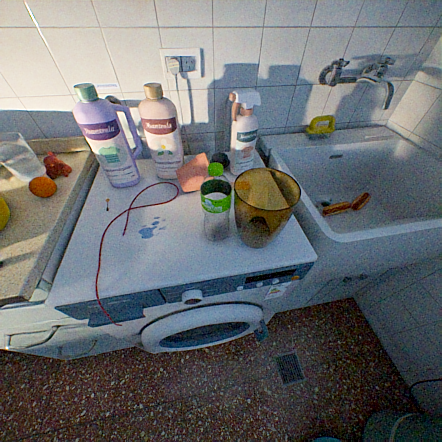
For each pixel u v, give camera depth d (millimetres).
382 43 653
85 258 451
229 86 664
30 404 897
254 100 513
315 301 1054
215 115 726
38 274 413
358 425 866
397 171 829
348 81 654
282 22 567
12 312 473
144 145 761
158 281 417
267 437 839
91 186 676
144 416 876
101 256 455
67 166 608
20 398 910
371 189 955
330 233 471
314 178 868
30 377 960
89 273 427
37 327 569
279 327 1120
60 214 504
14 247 434
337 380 967
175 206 567
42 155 683
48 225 476
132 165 584
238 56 607
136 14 503
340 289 963
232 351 1041
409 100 788
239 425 861
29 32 492
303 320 1146
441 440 556
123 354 1027
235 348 1050
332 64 612
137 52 557
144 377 966
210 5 515
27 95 583
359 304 1193
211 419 872
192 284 440
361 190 981
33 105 604
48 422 860
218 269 437
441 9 613
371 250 532
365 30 618
